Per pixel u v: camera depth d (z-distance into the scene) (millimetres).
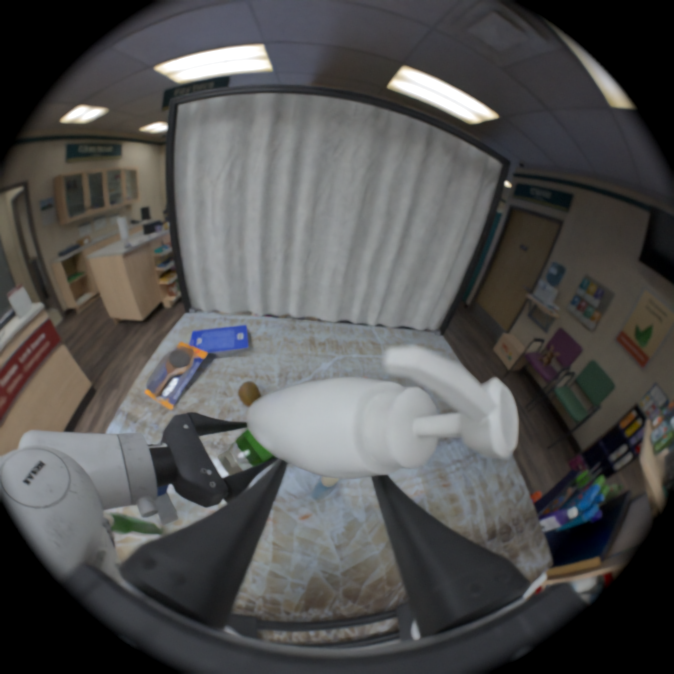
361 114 518
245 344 791
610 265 899
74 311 1615
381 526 380
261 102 458
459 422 54
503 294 2701
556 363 1665
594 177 767
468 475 497
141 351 1507
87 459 69
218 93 370
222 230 749
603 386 948
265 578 239
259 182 656
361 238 851
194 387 621
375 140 583
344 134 577
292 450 85
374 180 696
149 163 2474
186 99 348
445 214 783
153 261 1758
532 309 2078
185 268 834
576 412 1058
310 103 486
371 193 730
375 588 242
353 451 72
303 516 385
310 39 611
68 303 1468
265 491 75
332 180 694
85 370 1097
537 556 206
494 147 1731
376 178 692
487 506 401
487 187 679
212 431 251
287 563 280
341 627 149
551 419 1534
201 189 636
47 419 449
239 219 750
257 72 1042
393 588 239
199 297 945
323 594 226
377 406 76
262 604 182
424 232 821
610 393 874
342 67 1007
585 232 1146
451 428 56
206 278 886
